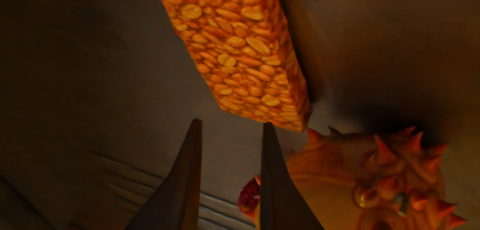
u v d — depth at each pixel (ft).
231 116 1.289
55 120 1.757
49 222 3.542
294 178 1.029
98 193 2.393
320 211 0.981
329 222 0.973
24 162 2.380
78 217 3.028
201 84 1.205
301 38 0.938
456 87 0.905
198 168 0.753
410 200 0.948
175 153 1.632
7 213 3.018
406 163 0.981
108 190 2.287
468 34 0.792
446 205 0.961
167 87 1.276
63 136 1.871
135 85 1.327
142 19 1.062
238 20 0.853
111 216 2.705
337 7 0.840
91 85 1.419
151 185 2.005
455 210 1.301
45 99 1.625
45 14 1.181
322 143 1.064
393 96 0.990
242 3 0.814
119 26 1.115
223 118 1.313
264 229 0.728
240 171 1.573
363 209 0.954
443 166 1.143
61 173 2.318
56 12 1.156
